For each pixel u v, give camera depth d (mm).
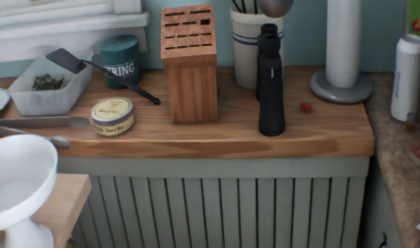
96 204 1079
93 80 1224
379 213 932
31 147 754
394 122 974
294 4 1137
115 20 1158
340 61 1012
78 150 982
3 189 714
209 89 964
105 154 979
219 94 1097
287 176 976
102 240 1133
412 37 927
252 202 1025
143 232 1102
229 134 947
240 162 972
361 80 1065
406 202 752
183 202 1045
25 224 696
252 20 1018
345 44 990
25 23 1231
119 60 1123
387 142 910
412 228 697
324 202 1006
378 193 995
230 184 1008
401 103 951
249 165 973
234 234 1073
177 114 988
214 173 992
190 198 1037
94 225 1116
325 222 1032
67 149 985
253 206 1029
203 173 995
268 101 899
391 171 831
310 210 1032
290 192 1002
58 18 1219
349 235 1043
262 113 919
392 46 1154
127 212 1078
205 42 902
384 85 1123
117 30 1200
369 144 900
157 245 1117
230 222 1057
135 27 1191
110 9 1193
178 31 912
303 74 1156
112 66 1130
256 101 1055
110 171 1021
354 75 1029
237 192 1019
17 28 1199
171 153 958
